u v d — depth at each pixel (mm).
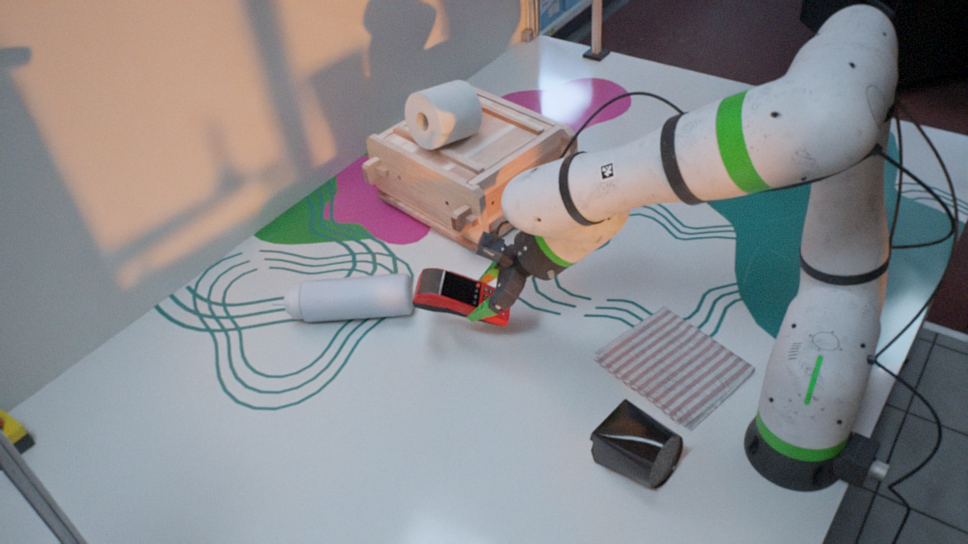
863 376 1124
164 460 1378
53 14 1309
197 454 1382
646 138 1060
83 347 1570
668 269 1643
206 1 1529
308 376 1497
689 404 1377
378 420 1407
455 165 1678
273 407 1447
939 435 1141
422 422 1397
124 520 1294
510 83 2270
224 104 1645
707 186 998
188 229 1679
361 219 1847
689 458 1302
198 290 1703
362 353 1531
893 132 1948
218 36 1578
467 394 1436
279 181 1843
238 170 1734
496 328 1554
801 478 1228
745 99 952
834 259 1189
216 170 1686
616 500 1255
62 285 1487
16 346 1455
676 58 3818
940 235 1658
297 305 1557
